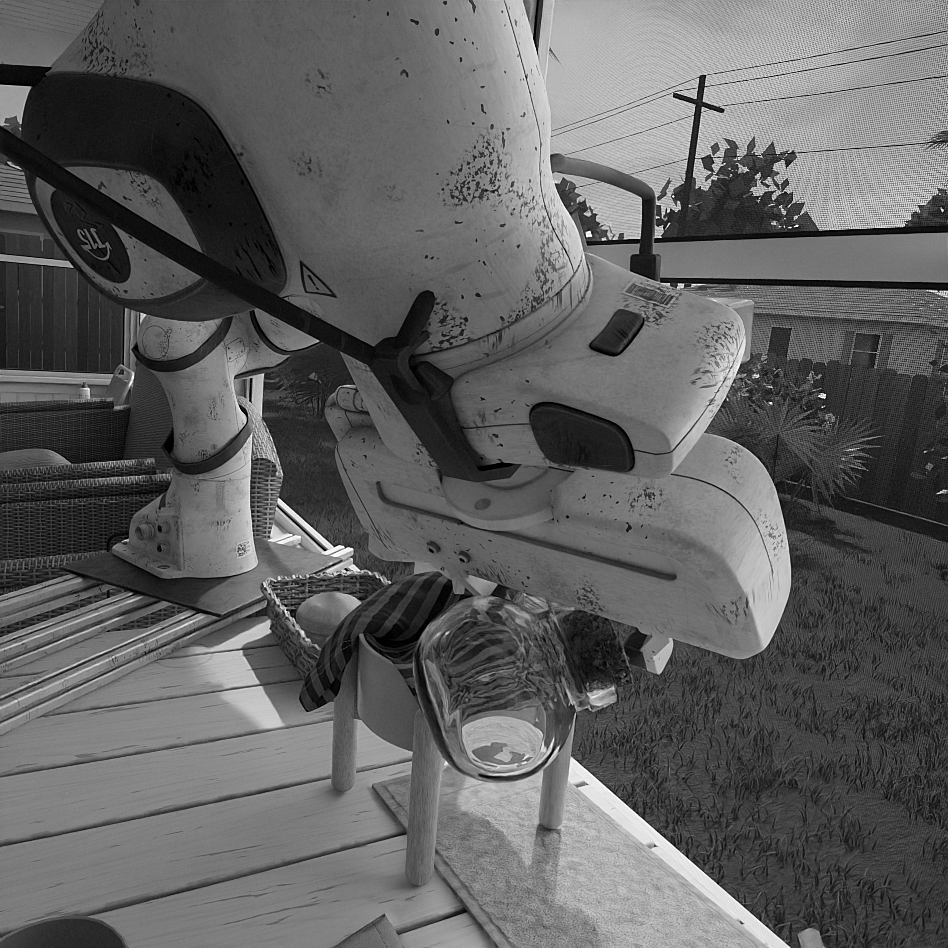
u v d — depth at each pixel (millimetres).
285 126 189
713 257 723
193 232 215
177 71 199
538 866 632
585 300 241
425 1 173
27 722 764
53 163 189
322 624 979
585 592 310
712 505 251
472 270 214
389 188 194
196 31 186
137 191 213
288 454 5989
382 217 199
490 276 216
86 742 743
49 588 1025
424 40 176
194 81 198
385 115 183
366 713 629
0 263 10012
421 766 574
